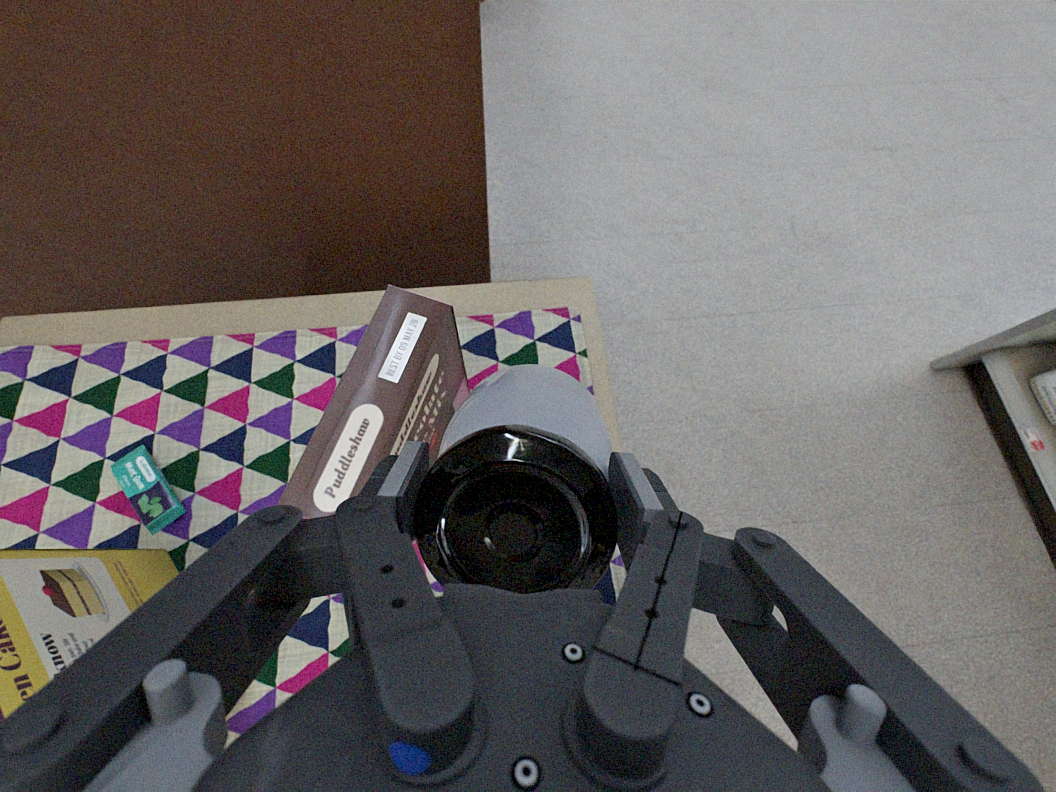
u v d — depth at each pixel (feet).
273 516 0.333
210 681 0.242
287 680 1.188
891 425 4.187
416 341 0.839
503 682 0.229
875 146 5.330
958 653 3.583
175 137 1.744
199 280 2.573
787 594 0.298
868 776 0.219
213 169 1.896
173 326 1.502
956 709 0.228
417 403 0.863
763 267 4.698
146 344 1.473
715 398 4.193
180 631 0.241
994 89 5.739
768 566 0.323
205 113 1.668
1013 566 3.823
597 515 0.421
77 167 1.820
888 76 5.732
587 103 5.344
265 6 1.378
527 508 0.424
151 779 0.199
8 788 0.174
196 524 1.301
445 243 2.507
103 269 2.400
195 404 1.416
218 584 0.274
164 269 2.452
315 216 2.208
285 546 0.323
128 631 0.240
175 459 1.358
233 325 1.513
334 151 1.878
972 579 3.772
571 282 1.630
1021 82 5.804
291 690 1.181
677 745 0.205
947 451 4.130
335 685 0.222
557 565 0.435
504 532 0.430
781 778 0.195
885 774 0.220
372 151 1.898
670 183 5.007
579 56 5.597
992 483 4.051
